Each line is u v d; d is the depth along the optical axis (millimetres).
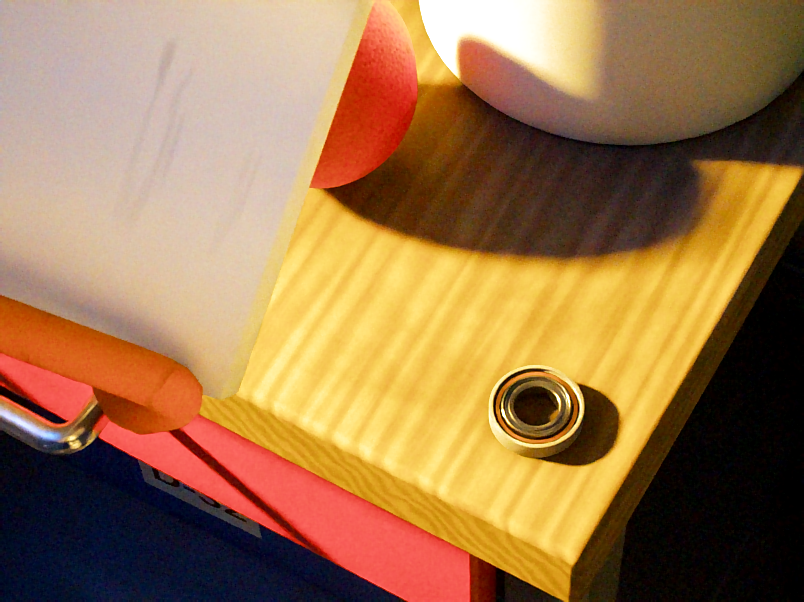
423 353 664
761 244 682
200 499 1288
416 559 752
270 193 263
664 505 1338
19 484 1366
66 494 1361
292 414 654
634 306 671
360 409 654
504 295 675
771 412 1372
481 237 688
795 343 1401
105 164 262
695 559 1316
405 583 777
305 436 658
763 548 1560
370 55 648
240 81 264
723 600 1538
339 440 649
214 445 772
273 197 263
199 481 812
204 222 264
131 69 262
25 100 261
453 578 747
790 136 706
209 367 278
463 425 649
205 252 265
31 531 1346
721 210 690
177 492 1299
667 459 1356
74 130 261
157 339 275
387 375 660
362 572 793
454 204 696
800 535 1565
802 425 1366
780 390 1381
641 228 687
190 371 271
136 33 263
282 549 1287
